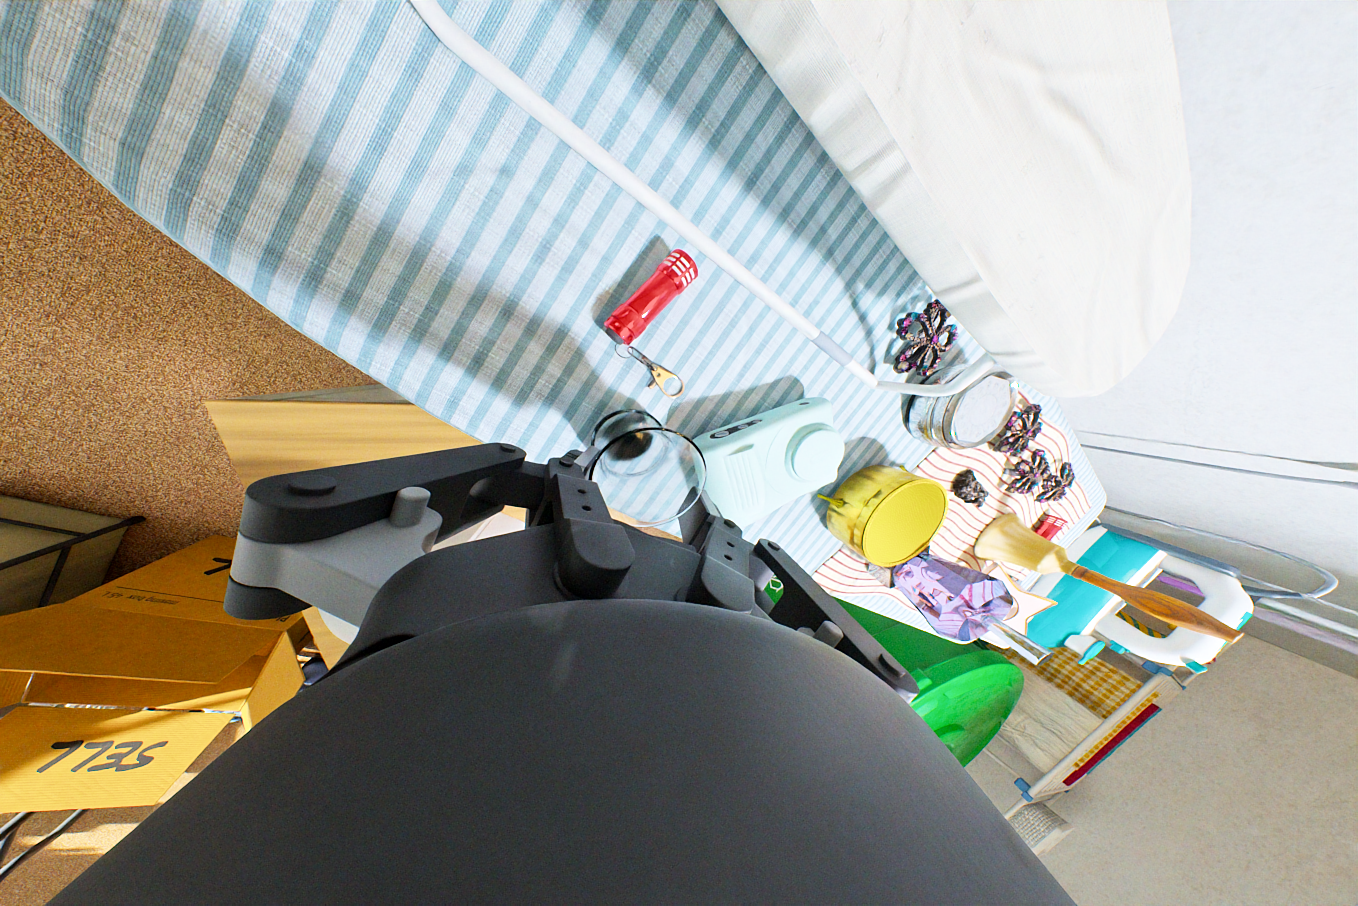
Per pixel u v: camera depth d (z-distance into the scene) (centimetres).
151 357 70.0
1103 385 15.3
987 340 13.3
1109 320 13.6
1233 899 88.5
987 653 66.7
